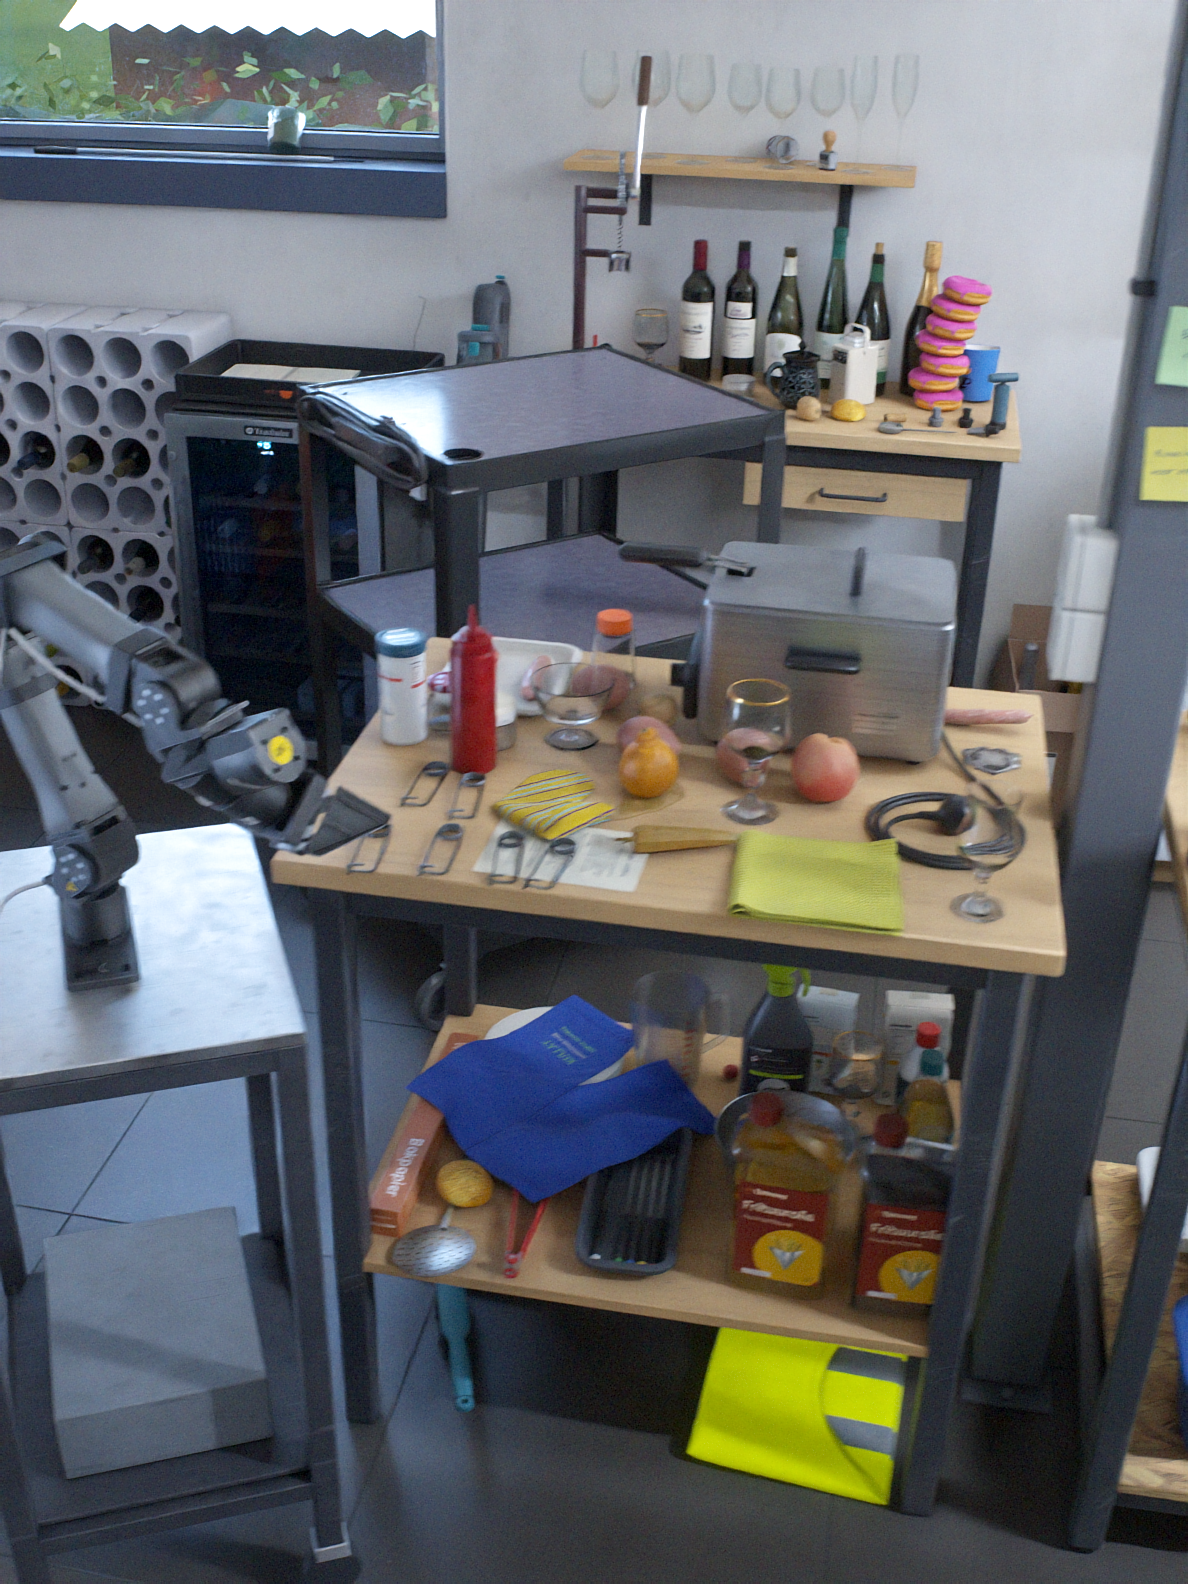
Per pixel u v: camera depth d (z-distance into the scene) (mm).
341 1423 2312
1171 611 1835
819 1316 2101
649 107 3621
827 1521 2185
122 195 3906
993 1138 1896
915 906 1815
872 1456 2270
